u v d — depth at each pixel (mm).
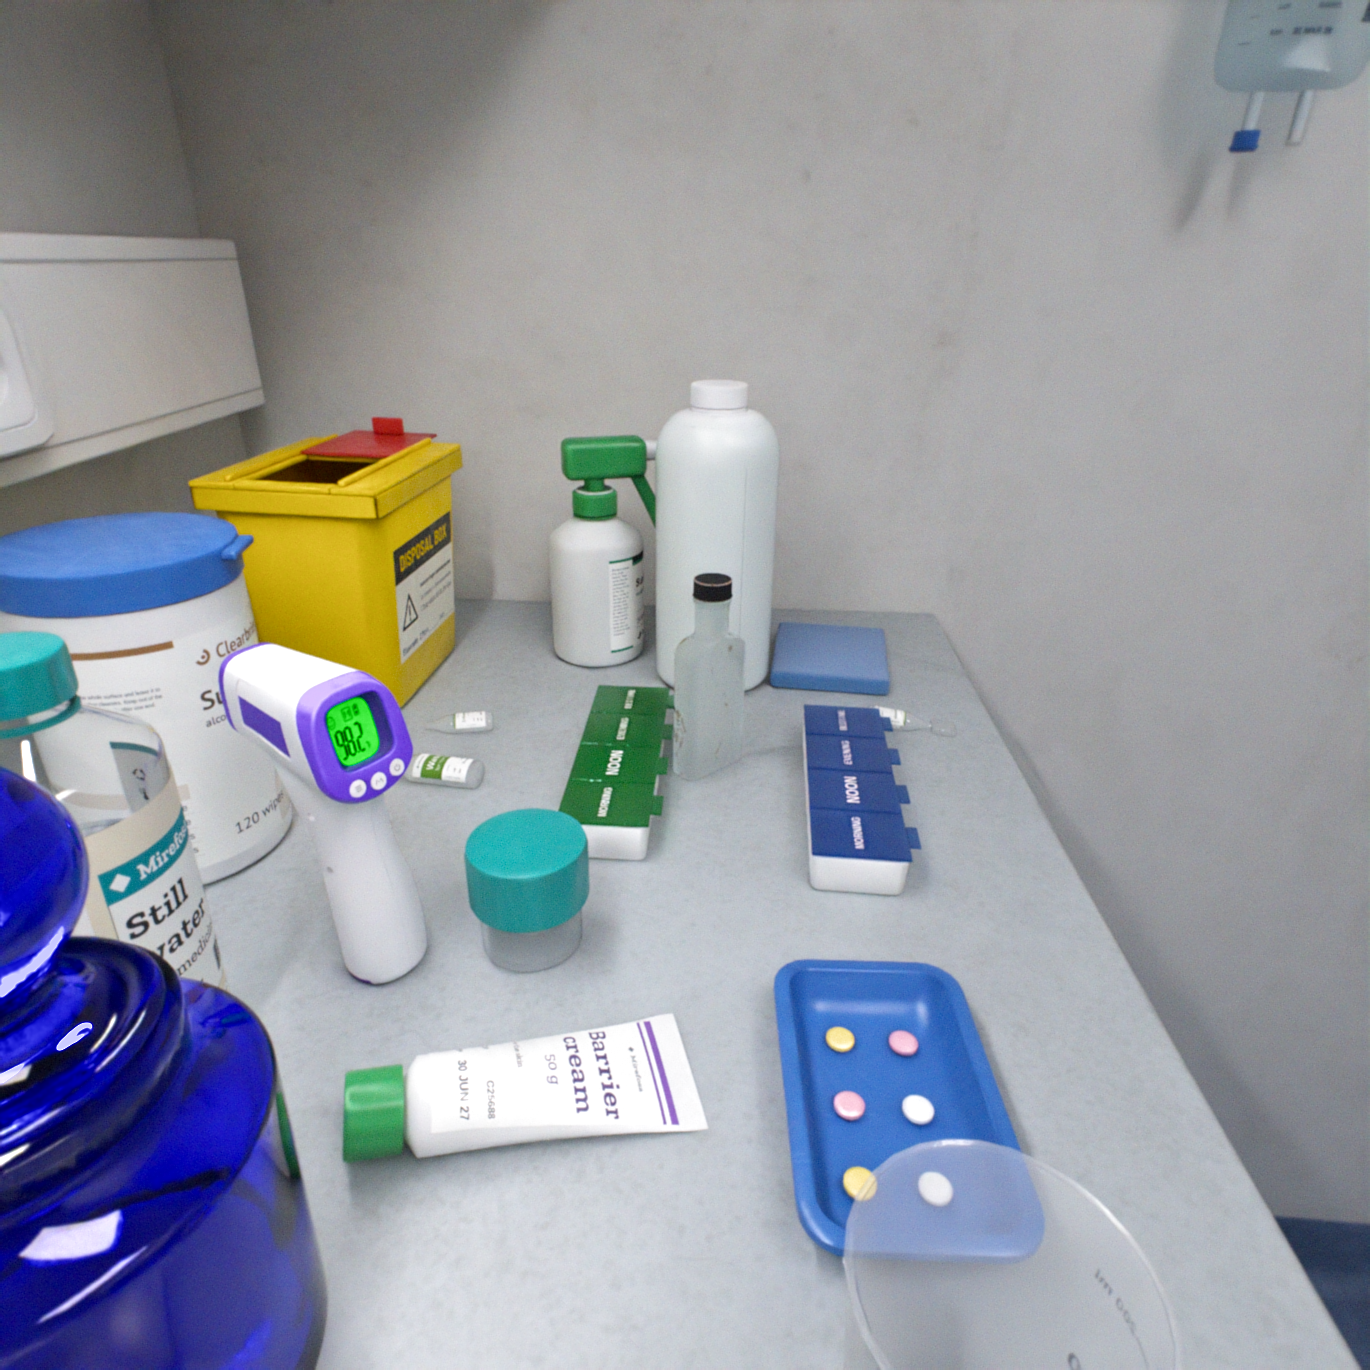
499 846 411
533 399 788
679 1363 277
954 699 684
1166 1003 1041
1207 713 884
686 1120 348
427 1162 334
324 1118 351
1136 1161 340
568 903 407
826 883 473
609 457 679
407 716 647
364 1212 318
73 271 533
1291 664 859
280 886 475
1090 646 861
